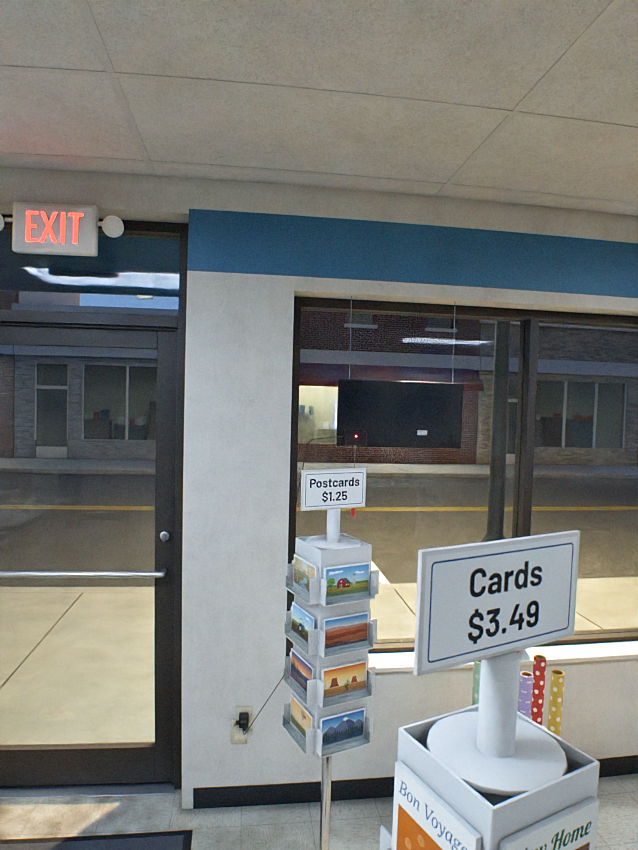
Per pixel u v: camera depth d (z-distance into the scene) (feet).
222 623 8.012
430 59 4.869
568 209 8.432
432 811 1.790
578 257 8.483
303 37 4.616
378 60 4.912
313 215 7.932
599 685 8.851
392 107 5.714
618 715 8.924
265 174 7.531
